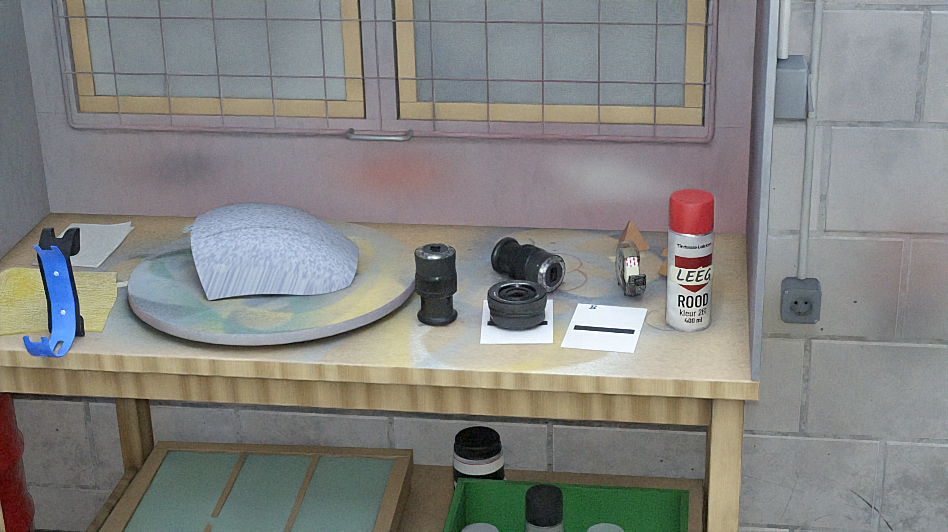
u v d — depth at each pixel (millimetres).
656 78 2517
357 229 2590
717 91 2521
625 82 2523
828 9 2698
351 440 3174
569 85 2561
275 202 2711
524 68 2560
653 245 2575
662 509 2688
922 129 2755
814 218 2846
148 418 3174
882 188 2806
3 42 2574
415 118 2618
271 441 3203
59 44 2639
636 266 2379
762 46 2128
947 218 2811
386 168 2656
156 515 2804
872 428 2997
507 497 2723
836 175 2808
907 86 2726
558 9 2511
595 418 2242
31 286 2461
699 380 2140
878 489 3053
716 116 2537
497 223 2667
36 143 2715
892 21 2686
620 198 2617
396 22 2556
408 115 2617
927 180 2788
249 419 3189
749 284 2328
